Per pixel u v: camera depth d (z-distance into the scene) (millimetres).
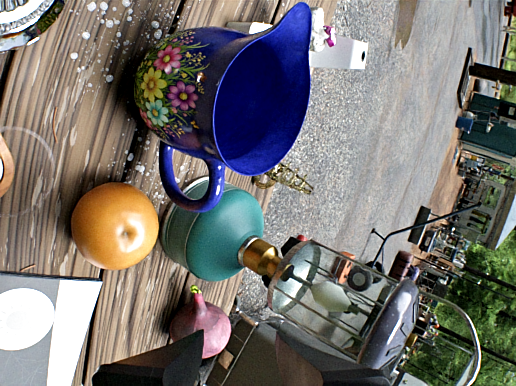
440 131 4714
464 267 16764
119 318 328
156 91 206
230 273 338
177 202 255
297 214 1904
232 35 203
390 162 3025
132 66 253
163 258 353
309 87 239
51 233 243
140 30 246
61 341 270
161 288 365
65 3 185
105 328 317
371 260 3759
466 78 5093
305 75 234
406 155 3433
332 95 1765
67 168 239
